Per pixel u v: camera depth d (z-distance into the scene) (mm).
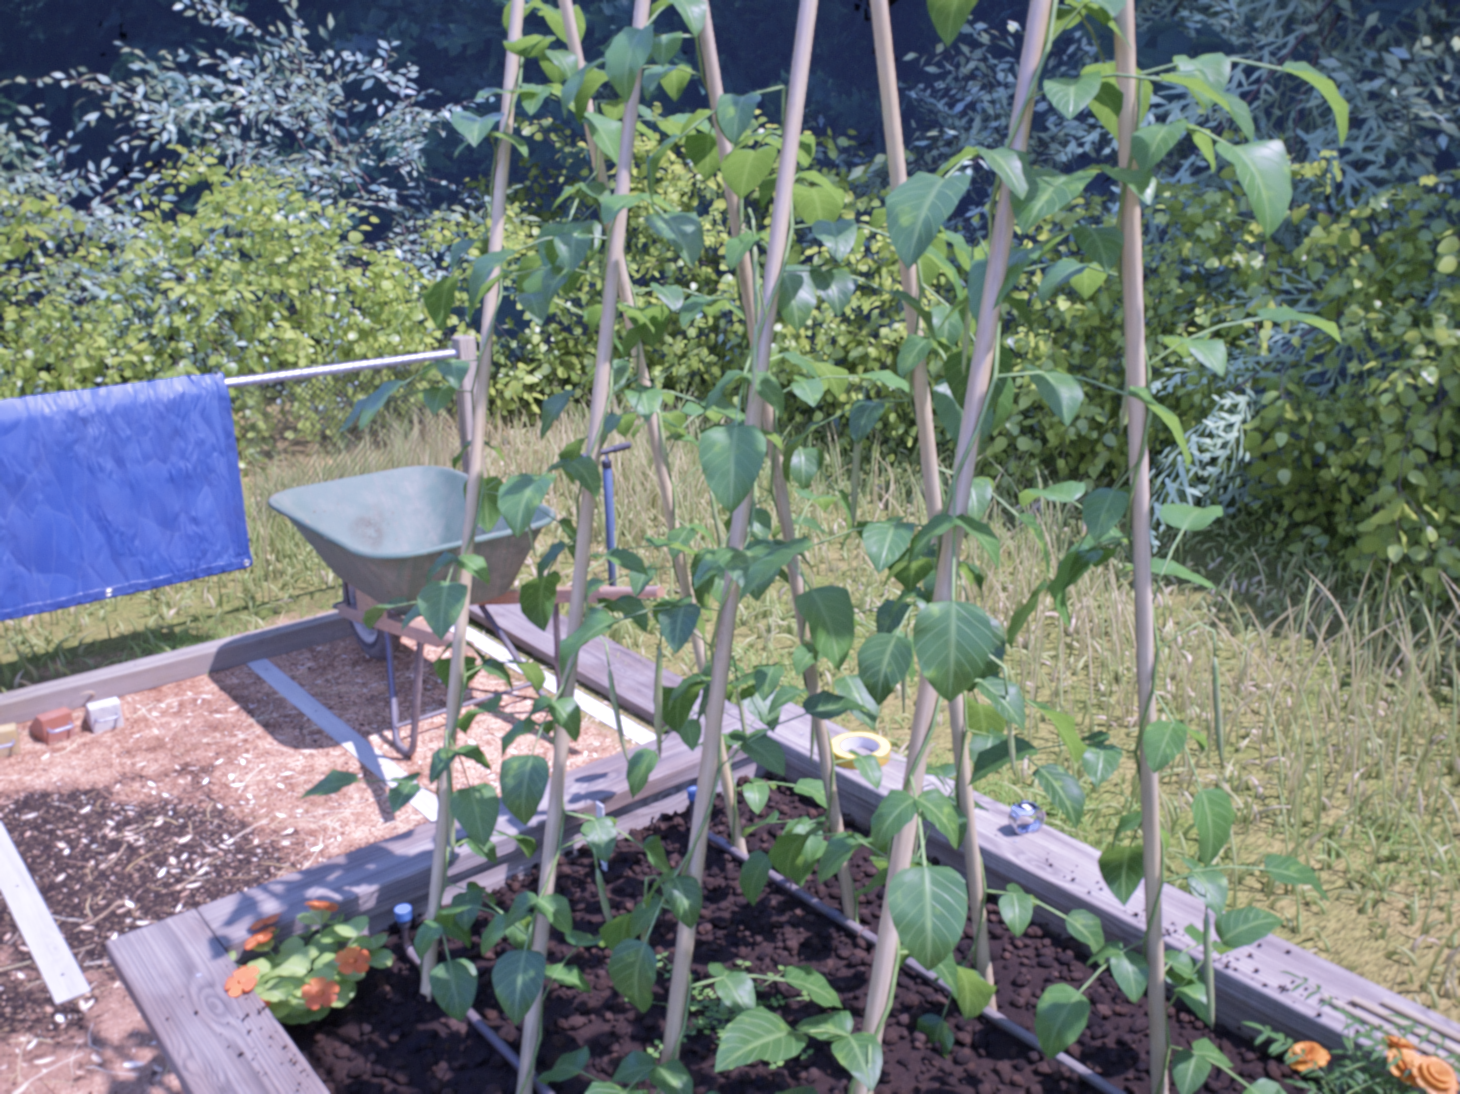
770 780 2656
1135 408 1293
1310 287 5588
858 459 1579
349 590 4609
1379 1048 1733
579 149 7932
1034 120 8334
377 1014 1983
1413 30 6766
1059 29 1175
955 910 1088
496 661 1984
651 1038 1907
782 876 2316
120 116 8620
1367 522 4544
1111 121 1247
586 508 1637
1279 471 5107
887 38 1357
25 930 3050
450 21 9785
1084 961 2085
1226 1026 1931
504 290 8285
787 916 2214
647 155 8373
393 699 3964
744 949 2105
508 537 3869
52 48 9900
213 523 4499
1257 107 6708
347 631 4804
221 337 7836
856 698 1806
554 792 1708
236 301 7107
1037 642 4319
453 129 8983
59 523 4174
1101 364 5702
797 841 1375
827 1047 1880
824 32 8403
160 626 4831
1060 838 2257
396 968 2100
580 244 1531
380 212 10132
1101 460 6026
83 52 9698
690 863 1483
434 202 11121
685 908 1439
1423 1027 1771
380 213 10129
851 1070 1196
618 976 1442
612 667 4370
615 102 1861
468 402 5032
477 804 1821
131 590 4367
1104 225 6084
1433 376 4264
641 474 6480
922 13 8751
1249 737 3821
